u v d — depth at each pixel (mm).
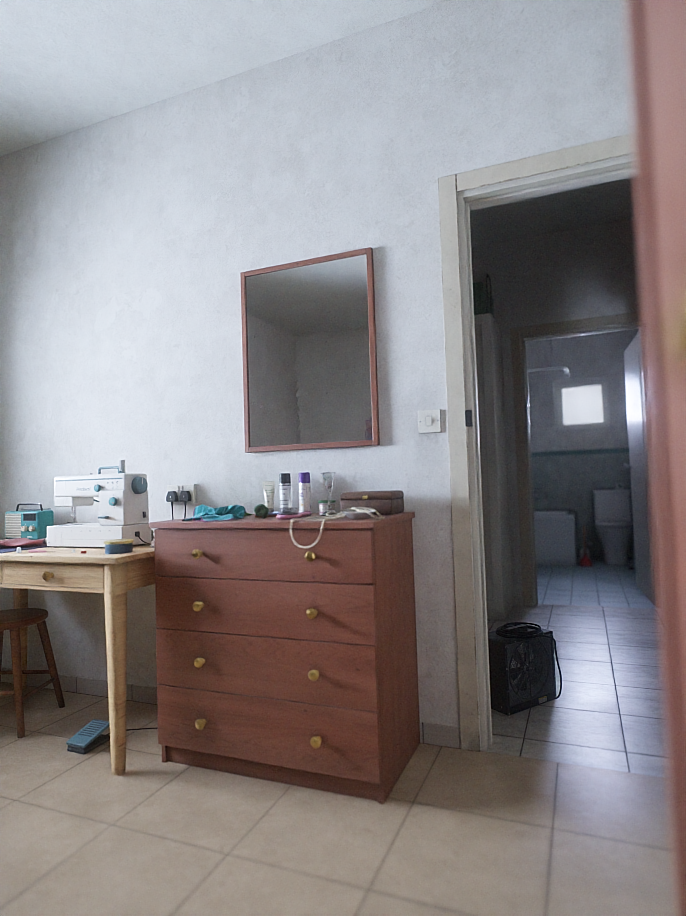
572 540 6085
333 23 2292
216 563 1982
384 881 1419
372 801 1774
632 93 679
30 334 3003
